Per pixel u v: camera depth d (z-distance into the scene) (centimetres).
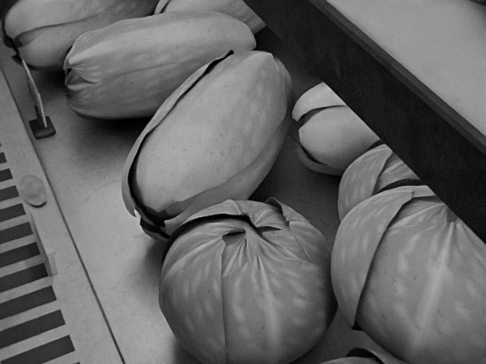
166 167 66.5
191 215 67.4
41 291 62.3
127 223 77.1
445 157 27.8
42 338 58.7
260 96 75.3
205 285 55.7
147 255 73.7
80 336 58.9
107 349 58.0
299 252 58.4
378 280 50.1
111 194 80.5
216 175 68.0
